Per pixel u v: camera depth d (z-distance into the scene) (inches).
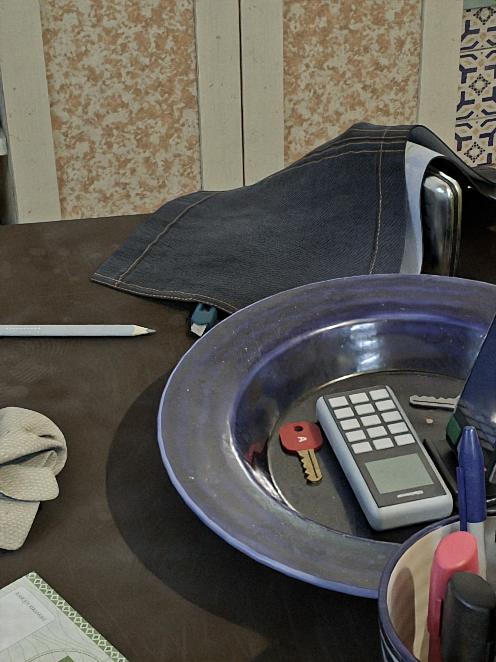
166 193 97.90
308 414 33.93
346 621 29.44
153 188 97.40
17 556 31.14
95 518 32.05
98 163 95.18
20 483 31.83
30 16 88.02
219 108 95.19
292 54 94.93
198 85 93.92
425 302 35.53
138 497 32.57
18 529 31.26
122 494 32.66
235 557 30.98
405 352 35.19
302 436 33.15
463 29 112.98
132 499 32.52
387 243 38.31
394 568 24.89
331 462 32.54
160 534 31.60
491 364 30.89
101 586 30.37
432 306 35.41
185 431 31.62
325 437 33.24
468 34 113.36
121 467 33.41
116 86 92.55
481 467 25.17
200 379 33.13
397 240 38.14
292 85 96.18
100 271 39.81
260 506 29.75
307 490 31.80
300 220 40.26
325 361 34.83
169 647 28.98
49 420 33.88
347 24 94.89
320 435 33.17
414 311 35.30
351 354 35.05
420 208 37.94
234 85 94.58
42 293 39.22
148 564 30.87
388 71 97.71
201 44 92.32
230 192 43.06
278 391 33.96
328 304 35.51
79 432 34.46
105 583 30.44
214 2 91.00
